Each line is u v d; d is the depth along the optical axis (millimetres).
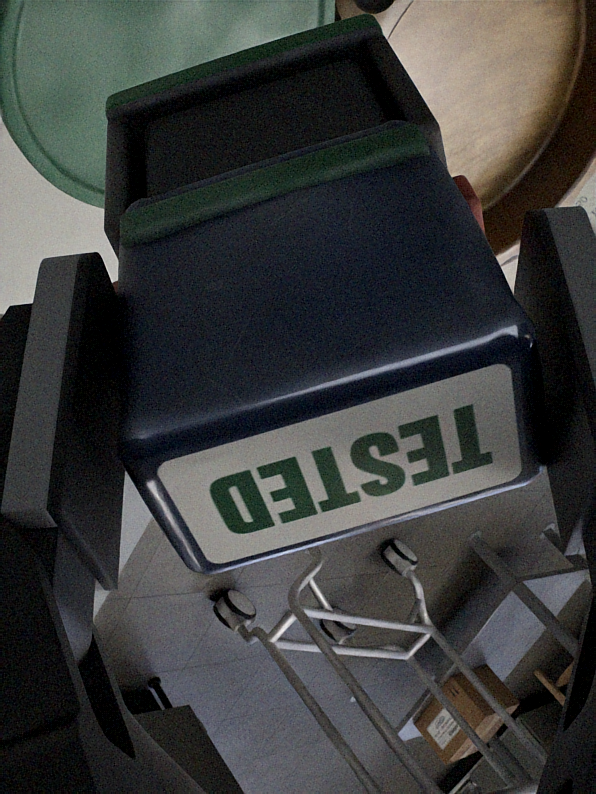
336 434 99
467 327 94
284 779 3553
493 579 3416
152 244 122
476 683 2519
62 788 68
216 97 157
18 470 93
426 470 105
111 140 152
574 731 79
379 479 105
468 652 3056
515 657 3406
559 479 103
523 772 3367
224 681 2732
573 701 90
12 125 279
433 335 95
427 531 2848
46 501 90
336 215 113
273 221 116
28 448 94
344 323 100
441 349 94
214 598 2407
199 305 109
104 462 108
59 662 79
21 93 276
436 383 95
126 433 98
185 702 2684
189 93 156
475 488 108
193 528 107
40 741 71
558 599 3260
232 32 303
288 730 3244
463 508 2891
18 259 411
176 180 140
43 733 72
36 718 76
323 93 147
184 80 156
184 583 2288
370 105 140
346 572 2718
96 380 107
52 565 91
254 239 114
